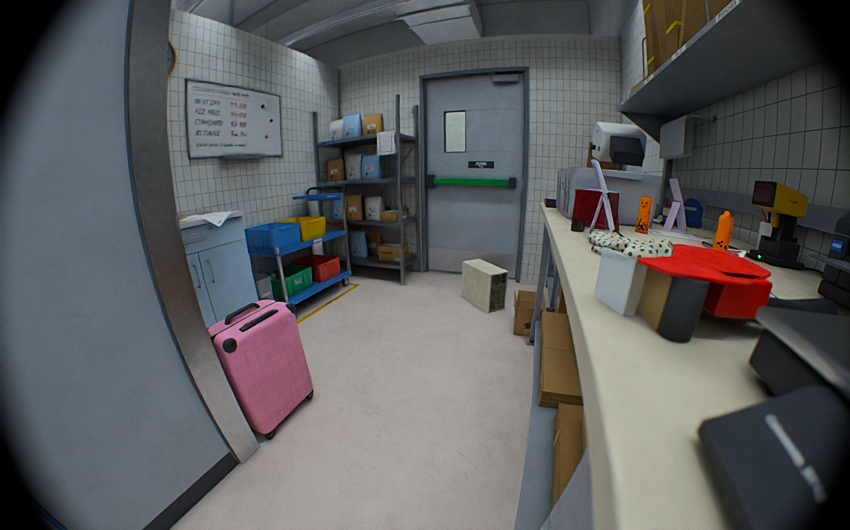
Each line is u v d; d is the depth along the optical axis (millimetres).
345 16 1875
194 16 1126
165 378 614
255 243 1899
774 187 331
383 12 3182
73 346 370
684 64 530
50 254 318
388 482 862
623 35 1591
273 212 2259
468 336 1840
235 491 735
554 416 945
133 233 514
